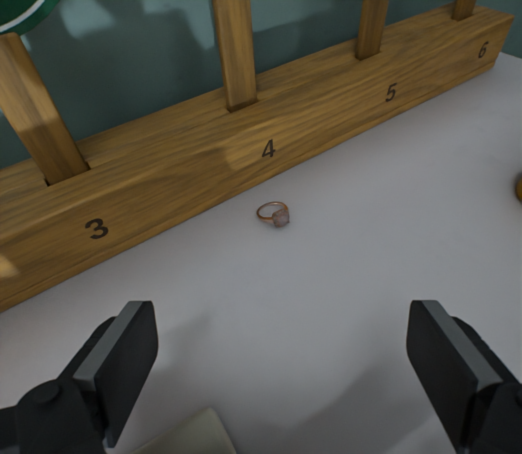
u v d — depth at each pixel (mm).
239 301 198
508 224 223
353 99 264
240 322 189
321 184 258
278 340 182
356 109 273
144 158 211
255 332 185
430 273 203
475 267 204
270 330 185
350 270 207
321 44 348
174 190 219
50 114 180
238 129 225
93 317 196
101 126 274
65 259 204
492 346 173
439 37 299
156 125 234
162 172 206
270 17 300
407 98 303
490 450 57
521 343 174
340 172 265
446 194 244
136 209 211
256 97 246
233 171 238
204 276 210
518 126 290
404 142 285
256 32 301
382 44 298
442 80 317
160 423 159
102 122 273
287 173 268
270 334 184
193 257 220
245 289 203
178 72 283
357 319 187
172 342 184
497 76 345
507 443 64
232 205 248
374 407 159
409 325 117
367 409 158
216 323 190
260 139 235
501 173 254
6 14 149
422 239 219
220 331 187
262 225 234
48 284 208
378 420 155
